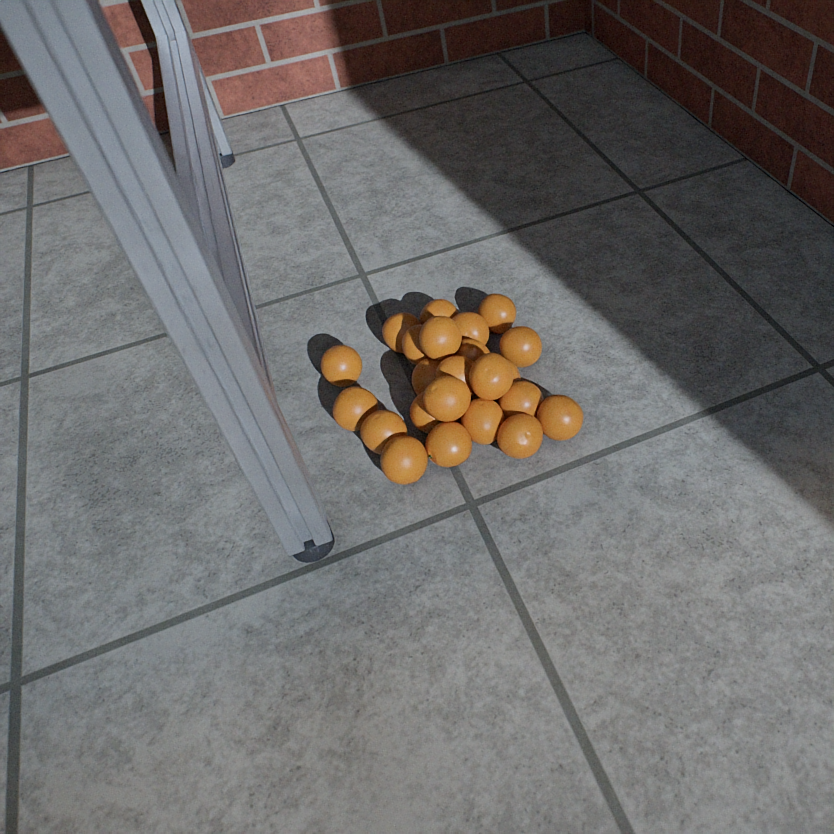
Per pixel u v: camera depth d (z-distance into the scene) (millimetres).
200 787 646
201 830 623
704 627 720
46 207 1286
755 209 1176
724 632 715
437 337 883
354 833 616
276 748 664
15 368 1016
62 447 916
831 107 1056
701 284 1061
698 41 1289
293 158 1355
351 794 636
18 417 954
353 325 1040
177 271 539
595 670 697
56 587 785
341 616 747
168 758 663
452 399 824
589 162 1295
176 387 976
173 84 1054
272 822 625
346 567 784
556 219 1186
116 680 714
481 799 628
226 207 844
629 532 795
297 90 1491
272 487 699
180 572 790
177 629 746
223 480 869
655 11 1379
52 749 674
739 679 684
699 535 788
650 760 642
